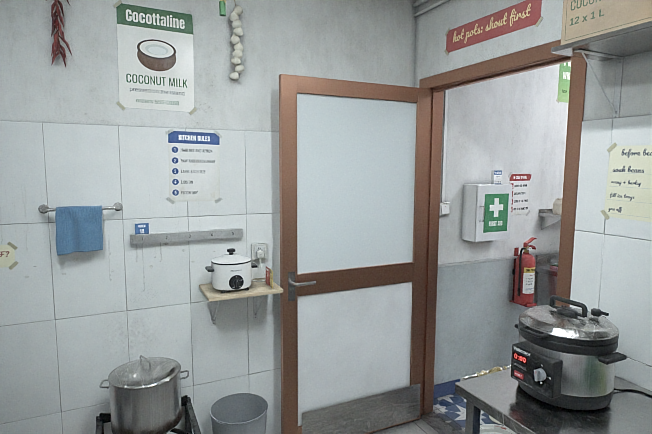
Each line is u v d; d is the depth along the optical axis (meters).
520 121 3.198
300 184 2.340
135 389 1.863
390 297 2.659
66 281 2.048
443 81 2.517
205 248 2.308
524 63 2.020
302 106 2.300
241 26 2.280
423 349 2.855
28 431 2.044
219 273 2.147
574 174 1.823
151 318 2.228
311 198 2.375
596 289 1.760
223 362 2.413
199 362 2.356
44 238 1.994
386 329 2.671
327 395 2.538
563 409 1.461
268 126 2.396
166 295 2.248
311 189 2.370
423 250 2.716
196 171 2.248
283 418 2.419
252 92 2.339
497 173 3.041
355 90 2.405
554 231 3.477
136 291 2.184
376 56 2.637
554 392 1.428
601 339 1.401
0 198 1.908
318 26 2.461
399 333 2.716
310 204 2.376
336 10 2.497
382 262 2.615
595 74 1.593
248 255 2.413
